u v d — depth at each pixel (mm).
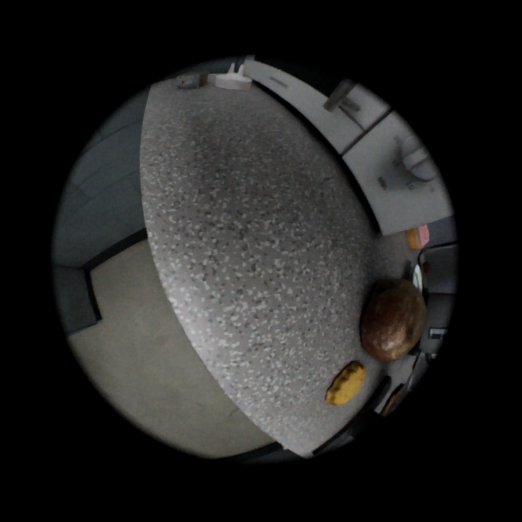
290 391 85
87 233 392
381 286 112
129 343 691
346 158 118
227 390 74
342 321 106
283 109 140
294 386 86
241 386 77
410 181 64
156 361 732
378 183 99
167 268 78
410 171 52
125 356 652
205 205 89
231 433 715
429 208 56
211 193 92
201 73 85
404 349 66
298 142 127
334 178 131
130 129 183
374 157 87
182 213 85
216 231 89
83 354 461
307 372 91
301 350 92
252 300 89
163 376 719
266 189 104
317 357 95
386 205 101
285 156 116
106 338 622
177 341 812
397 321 75
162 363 743
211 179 93
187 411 687
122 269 767
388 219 105
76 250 395
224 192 94
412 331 62
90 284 630
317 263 106
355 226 127
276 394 82
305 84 83
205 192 91
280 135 122
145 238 847
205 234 87
